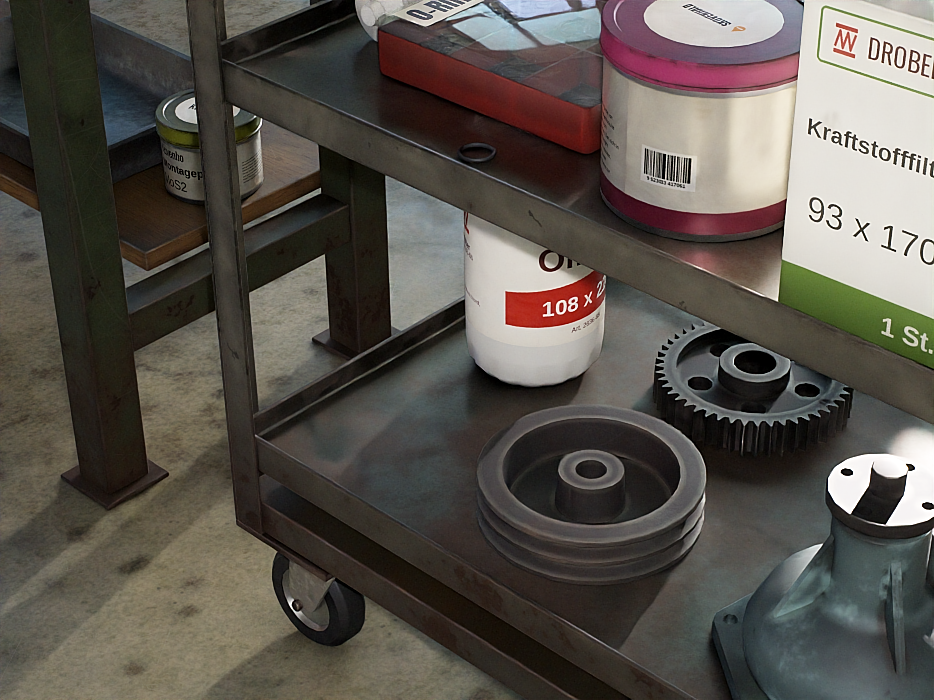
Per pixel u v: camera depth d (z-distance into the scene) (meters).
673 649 1.254
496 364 1.488
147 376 1.879
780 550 1.336
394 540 1.347
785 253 1.016
